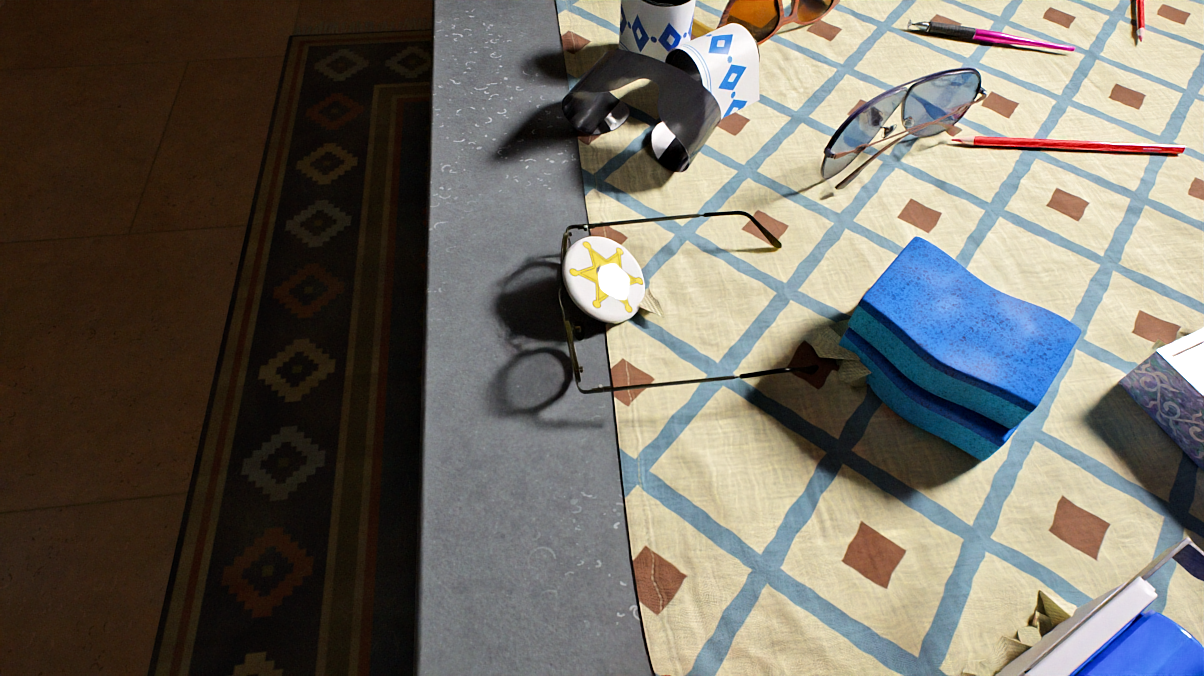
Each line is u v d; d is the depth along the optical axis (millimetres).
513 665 319
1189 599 344
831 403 400
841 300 441
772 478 373
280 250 1453
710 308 436
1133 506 370
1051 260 467
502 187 491
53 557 1095
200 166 1593
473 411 391
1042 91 571
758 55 530
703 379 380
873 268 458
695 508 362
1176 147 526
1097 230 484
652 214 480
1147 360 391
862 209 489
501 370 407
